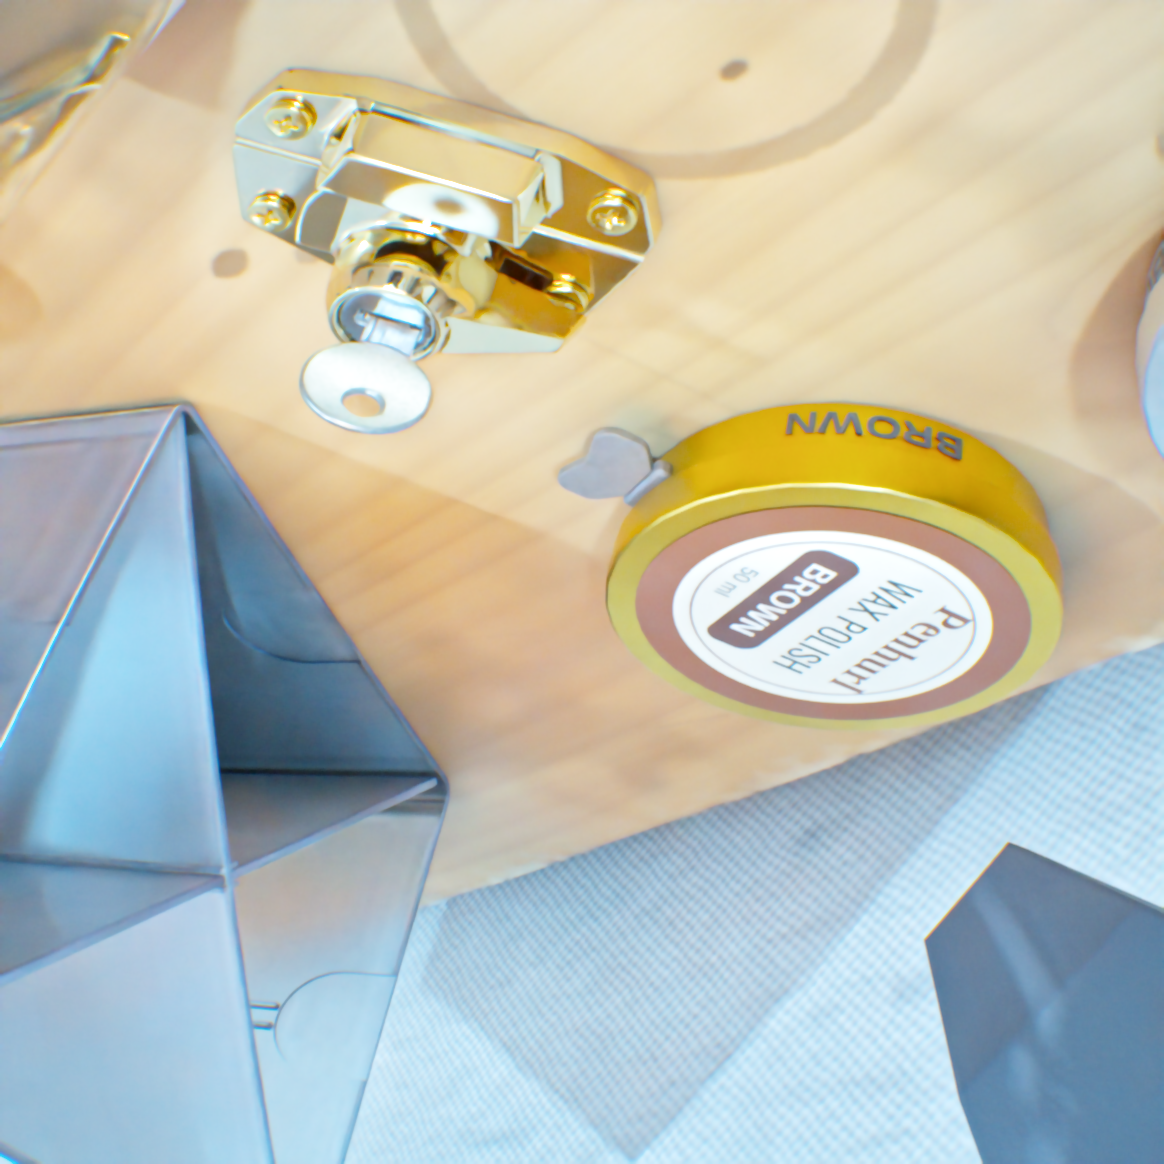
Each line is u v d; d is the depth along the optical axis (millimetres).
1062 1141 85
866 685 292
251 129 227
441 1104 439
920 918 343
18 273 269
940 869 348
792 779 371
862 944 352
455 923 494
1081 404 256
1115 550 286
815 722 306
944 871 346
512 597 328
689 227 239
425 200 221
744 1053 359
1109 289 235
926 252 236
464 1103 431
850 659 286
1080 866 317
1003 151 217
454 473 297
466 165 219
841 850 377
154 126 237
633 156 229
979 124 214
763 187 230
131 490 273
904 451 254
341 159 217
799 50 209
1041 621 269
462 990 467
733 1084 355
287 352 276
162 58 225
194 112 233
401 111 220
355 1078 345
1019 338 247
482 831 419
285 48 221
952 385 258
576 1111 392
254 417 292
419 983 488
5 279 270
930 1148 300
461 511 307
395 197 221
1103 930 90
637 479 274
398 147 218
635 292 252
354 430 218
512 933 465
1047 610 266
